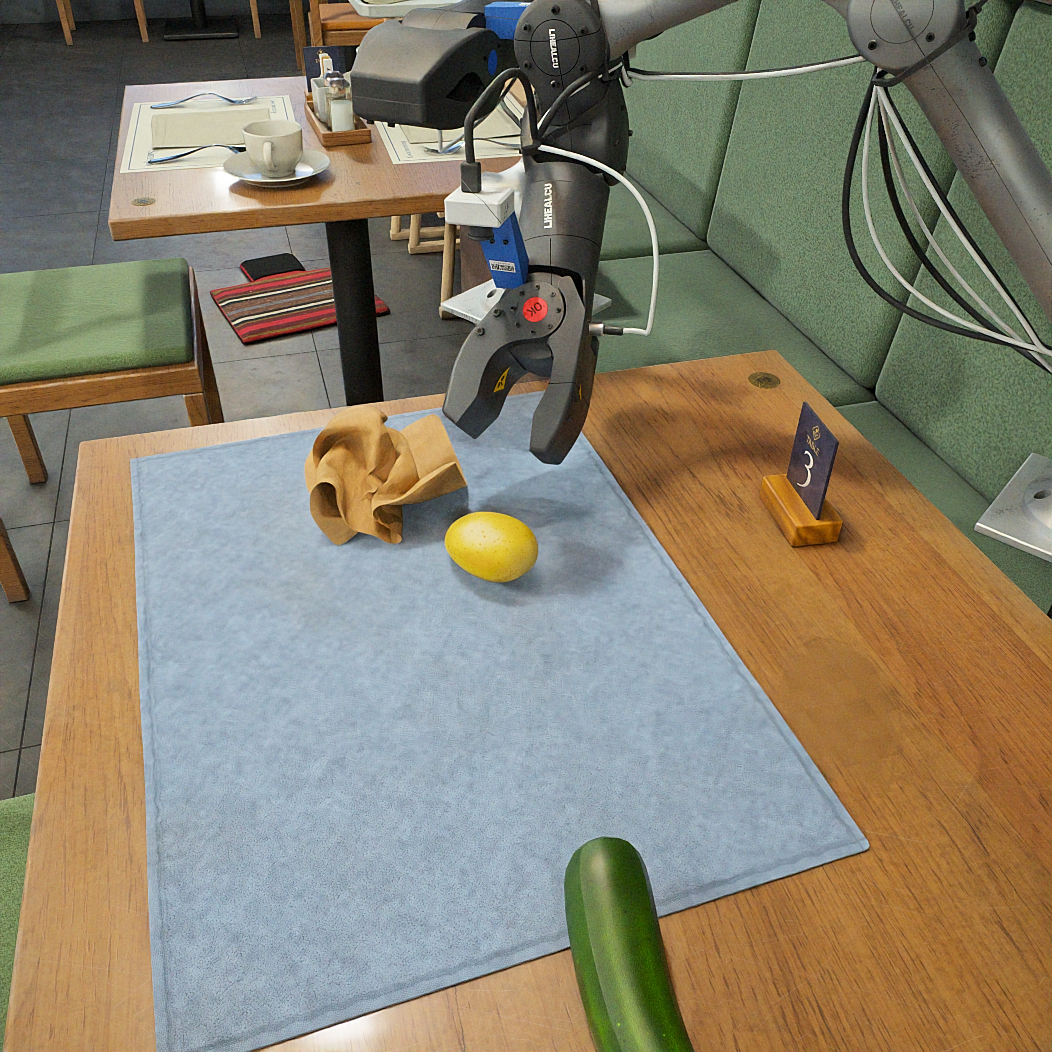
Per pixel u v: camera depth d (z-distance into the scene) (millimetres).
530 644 675
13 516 1981
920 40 597
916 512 806
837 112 1519
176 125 1607
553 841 552
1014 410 1228
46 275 1802
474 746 604
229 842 548
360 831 555
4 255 3006
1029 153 637
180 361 1602
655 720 623
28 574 1842
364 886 528
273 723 616
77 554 746
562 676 652
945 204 688
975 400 1290
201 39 5336
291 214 1344
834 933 513
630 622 694
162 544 754
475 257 2347
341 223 1687
